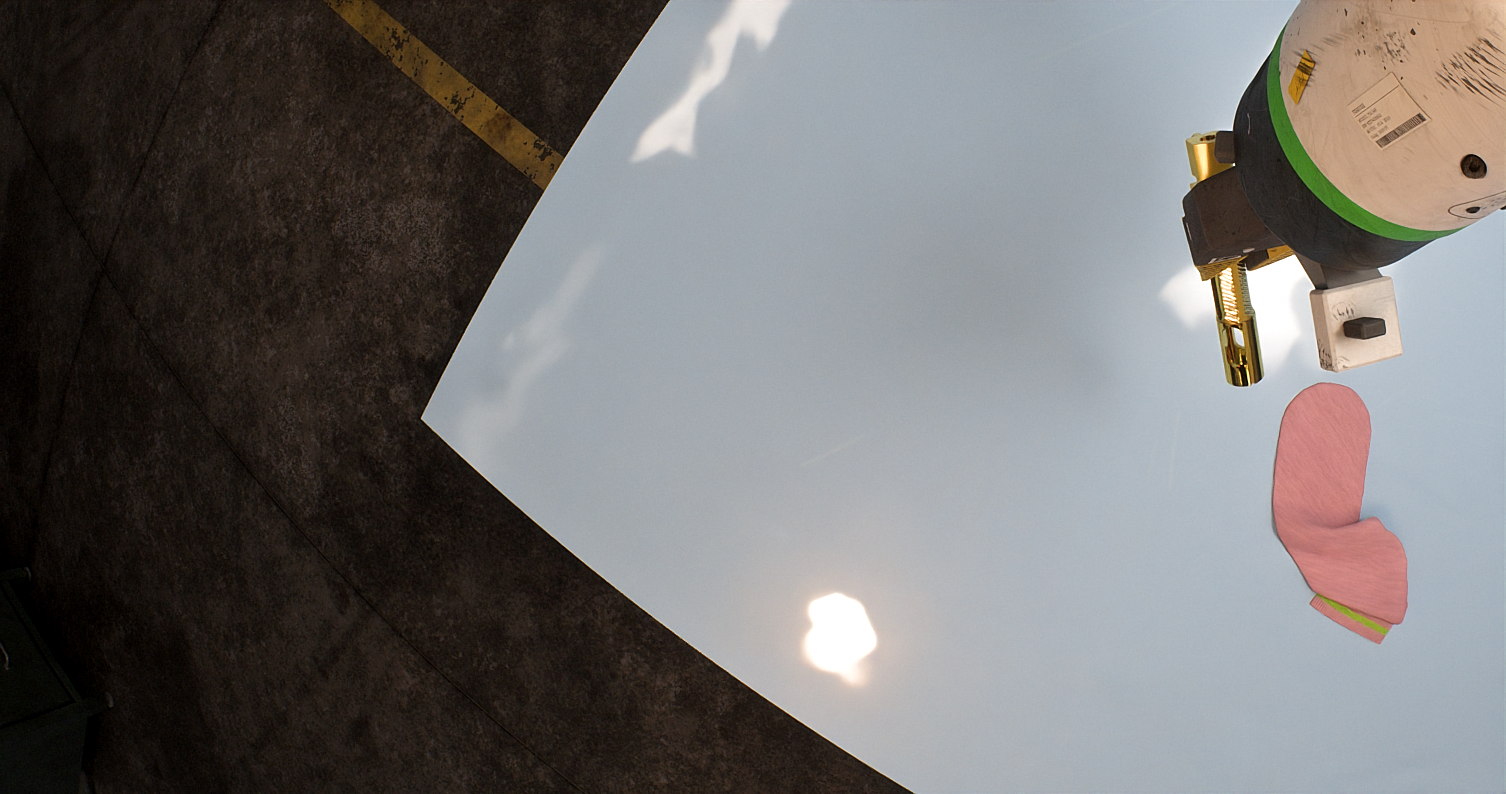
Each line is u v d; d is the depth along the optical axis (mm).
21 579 1505
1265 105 326
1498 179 246
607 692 1554
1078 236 815
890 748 785
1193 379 807
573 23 1635
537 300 811
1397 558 793
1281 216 345
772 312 811
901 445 803
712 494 800
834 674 790
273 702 1540
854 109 822
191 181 1619
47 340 1593
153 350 1593
